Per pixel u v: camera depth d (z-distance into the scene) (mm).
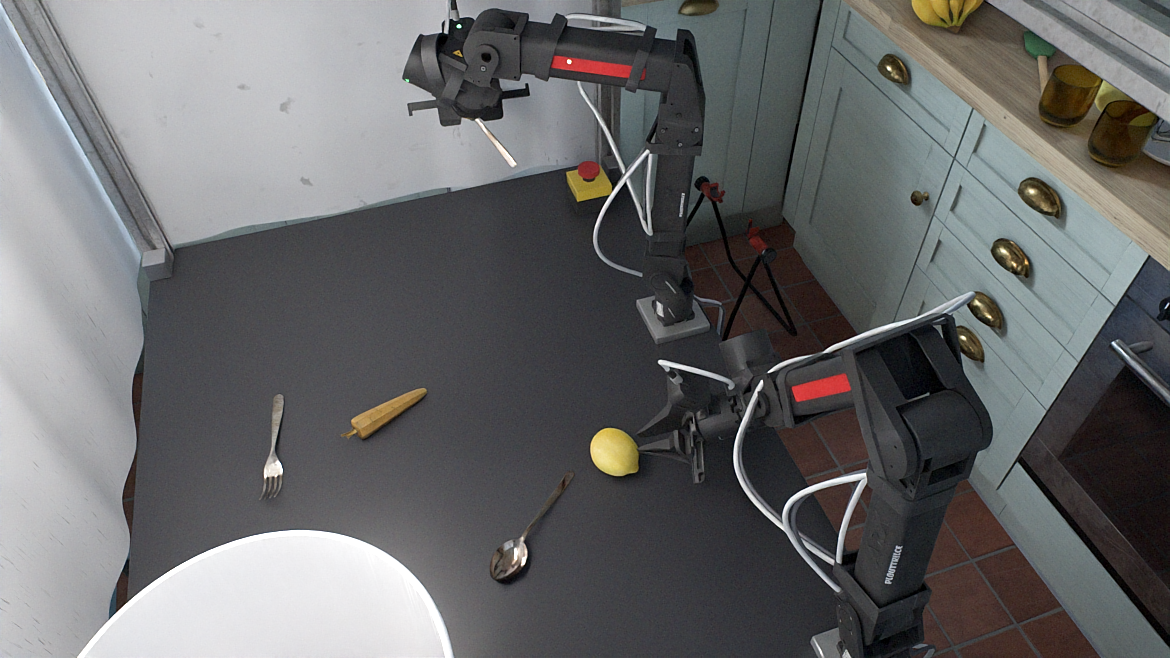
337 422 1178
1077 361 1452
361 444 1151
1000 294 1600
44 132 1136
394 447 1147
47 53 1137
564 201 1526
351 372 1244
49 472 898
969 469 686
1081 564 1562
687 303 1251
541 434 1158
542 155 1589
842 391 756
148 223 1358
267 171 1420
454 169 1533
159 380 1239
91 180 1286
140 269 1928
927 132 1696
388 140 1451
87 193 1259
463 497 1089
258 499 1092
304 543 662
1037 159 1377
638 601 985
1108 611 1523
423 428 1169
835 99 1999
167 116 1297
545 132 1551
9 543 804
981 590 1765
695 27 1946
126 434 1132
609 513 1068
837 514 1898
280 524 1065
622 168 1088
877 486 726
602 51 958
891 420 659
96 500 988
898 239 1899
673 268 1187
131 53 1212
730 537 1042
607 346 1272
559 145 1572
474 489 1097
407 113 1428
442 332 1298
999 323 1619
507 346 1275
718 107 2136
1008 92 1458
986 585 1772
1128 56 456
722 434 1008
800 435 2054
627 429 1161
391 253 1432
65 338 1019
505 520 1064
